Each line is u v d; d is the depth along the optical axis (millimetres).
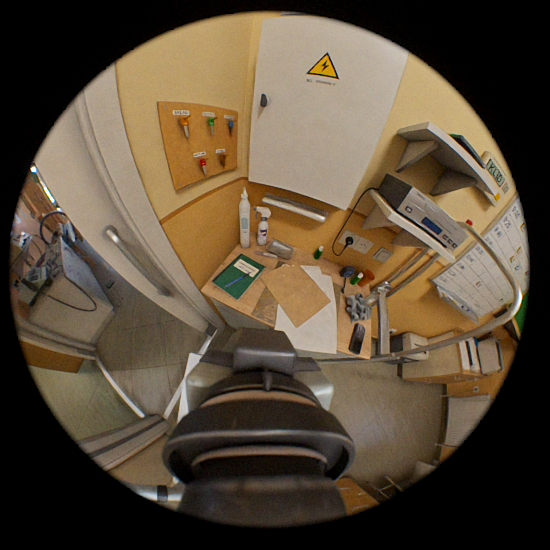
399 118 165
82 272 792
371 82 98
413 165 243
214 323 939
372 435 572
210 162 339
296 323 483
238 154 448
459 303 397
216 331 1175
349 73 102
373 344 1211
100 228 168
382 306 572
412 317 737
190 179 309
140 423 380
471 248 234
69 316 464
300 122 253
